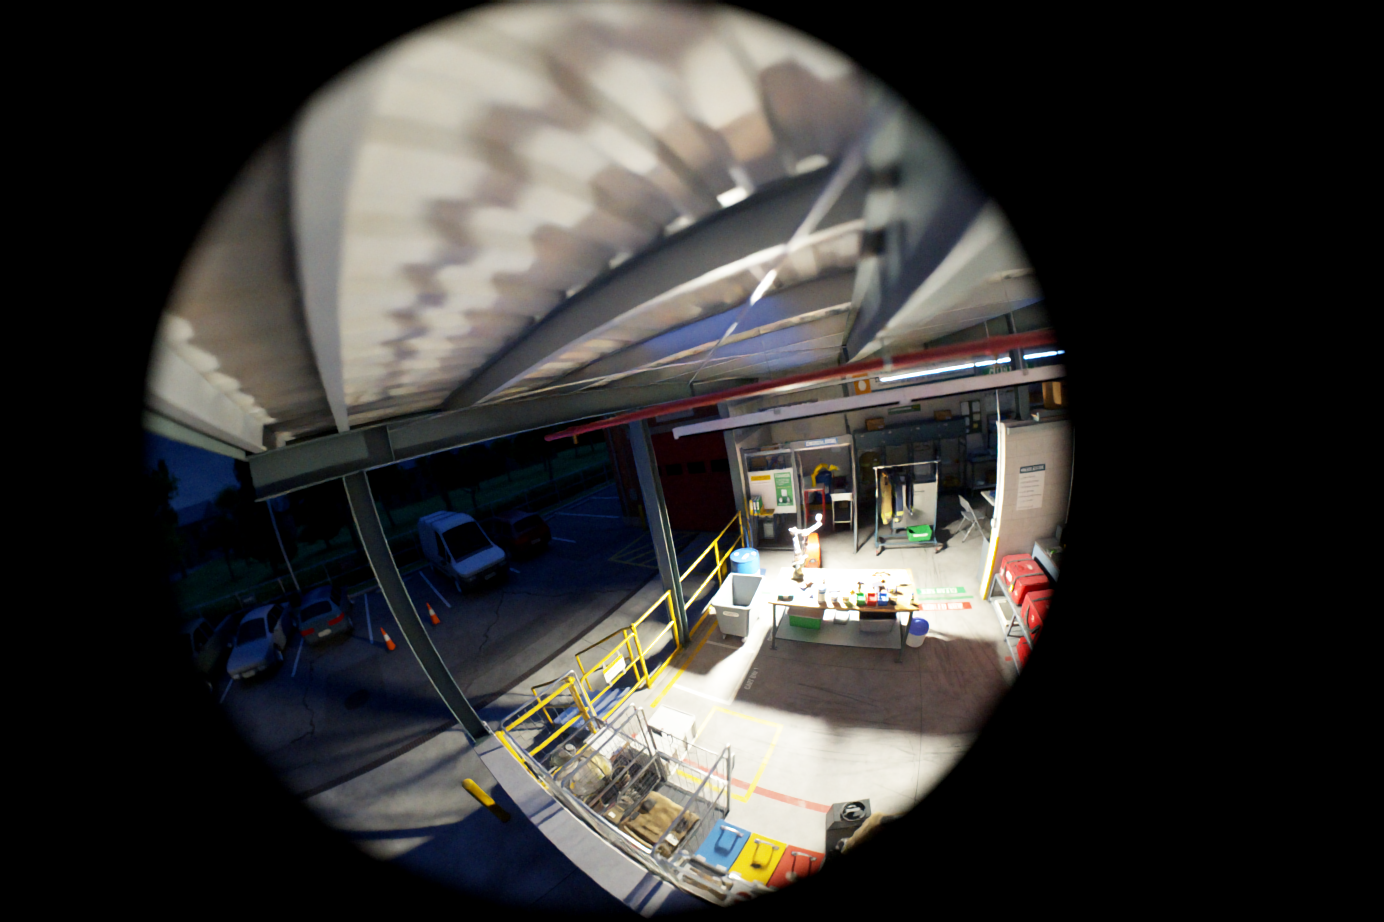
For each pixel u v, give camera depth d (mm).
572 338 1238
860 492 6263
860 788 978
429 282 740
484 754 1464
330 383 716
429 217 493
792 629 3073
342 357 910
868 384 5605
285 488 1123
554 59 206
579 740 3320
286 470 1136
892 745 1166
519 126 332
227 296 311
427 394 2039
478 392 1953
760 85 249
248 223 214
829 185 273
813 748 1589
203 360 387
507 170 415
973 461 3620
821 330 2198
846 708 1820
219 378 520
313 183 157
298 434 1617
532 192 497
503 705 4198
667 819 1003
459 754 3035
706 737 2183
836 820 751
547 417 2575
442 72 166
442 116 257
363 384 1324
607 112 323
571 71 234
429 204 454
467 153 344
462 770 2726
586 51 199
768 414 1636
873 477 5777
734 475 5537
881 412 5536
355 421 1981
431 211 477
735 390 1198
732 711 2411
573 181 513
